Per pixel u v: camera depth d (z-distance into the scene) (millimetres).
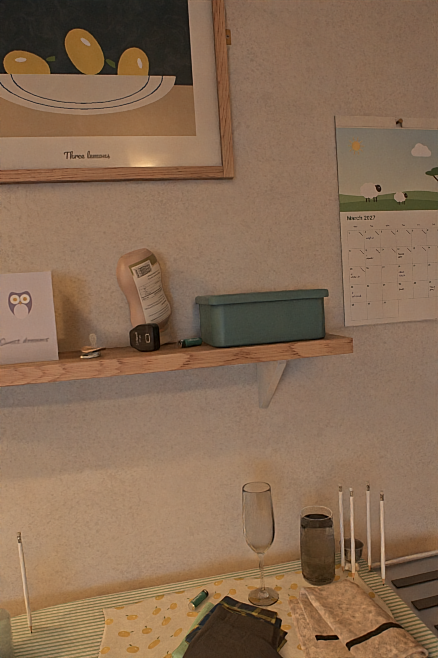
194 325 968
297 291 831
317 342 833
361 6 995
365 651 692
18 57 853
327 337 875
